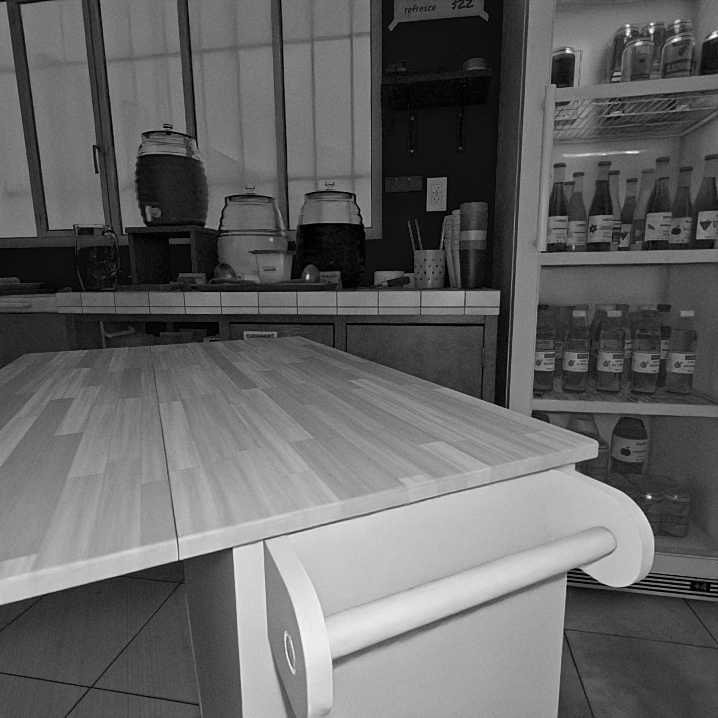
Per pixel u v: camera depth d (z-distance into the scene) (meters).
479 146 1.614
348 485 0.326
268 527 0.283
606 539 0.348
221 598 0.379
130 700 0.954
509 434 0.428
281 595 0.263
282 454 0.385
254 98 1.803
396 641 0.360
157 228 1.608
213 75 1.817
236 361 0.825
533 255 1.086
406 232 1.708
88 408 0.531
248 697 0.312
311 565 0.318
